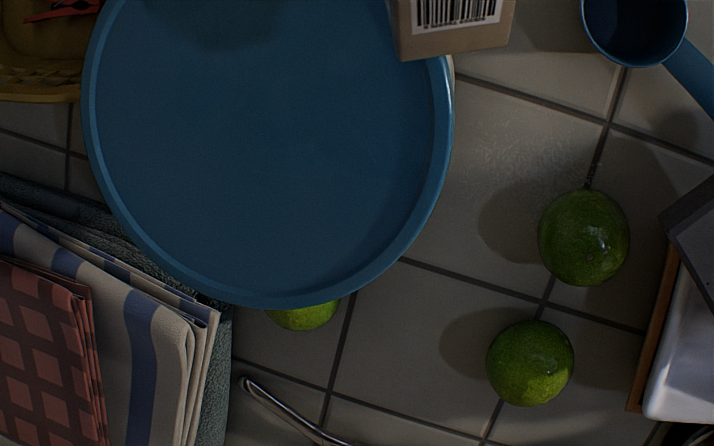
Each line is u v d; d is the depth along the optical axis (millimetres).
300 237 227
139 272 338
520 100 309
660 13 272
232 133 219
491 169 325
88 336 321
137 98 224
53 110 379
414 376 381
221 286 242
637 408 313
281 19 201
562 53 295
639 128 297
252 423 428
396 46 109
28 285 309
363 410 400
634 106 294
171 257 245
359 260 225
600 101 298
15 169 405
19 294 315
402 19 99
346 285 228
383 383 388
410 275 357
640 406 312
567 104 303
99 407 342
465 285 351
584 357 349
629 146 302
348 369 391
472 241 341
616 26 281
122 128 230
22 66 350
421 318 365
